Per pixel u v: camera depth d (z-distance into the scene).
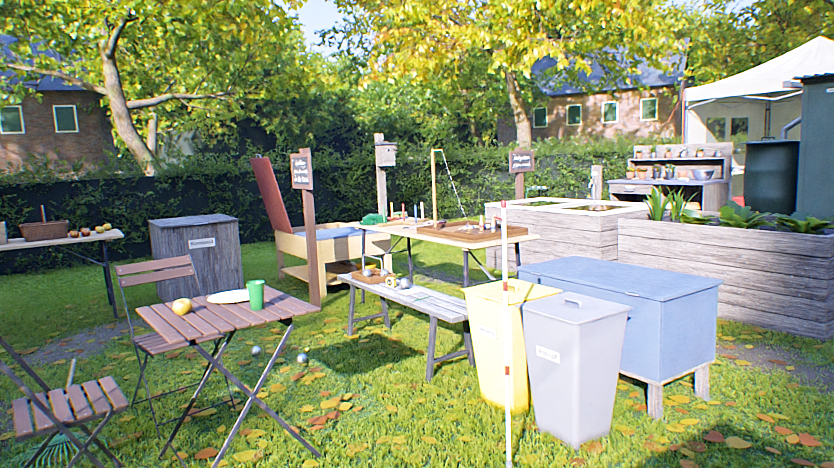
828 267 3.597
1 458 2.673
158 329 2.191
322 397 3.172
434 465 2.408
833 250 3.614
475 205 11.360
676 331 2.718
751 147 6.279
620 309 2.498
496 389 2.914
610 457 2.420
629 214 5.302
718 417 2.762
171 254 5.181
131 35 23.577
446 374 3.352
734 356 3.489
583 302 2.635
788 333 3.838
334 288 5.819
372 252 5.597
